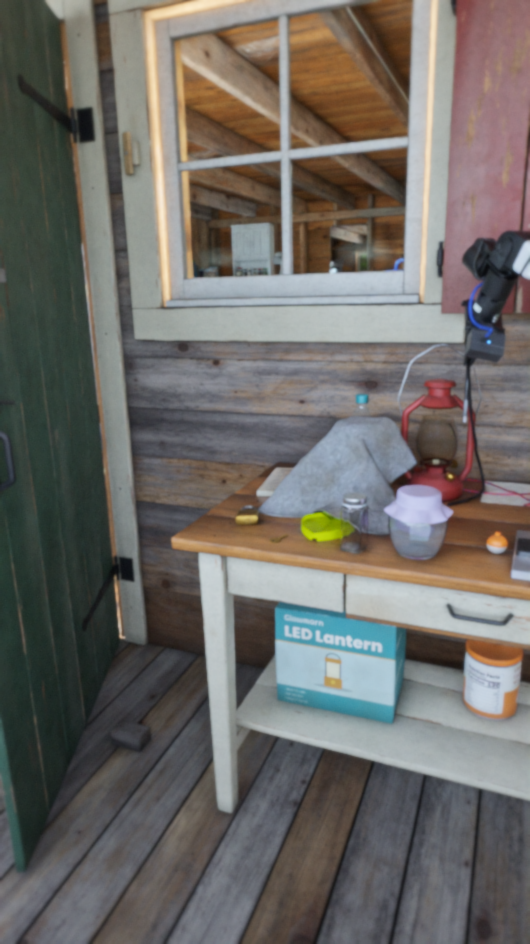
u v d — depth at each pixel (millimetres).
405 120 3363
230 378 1894
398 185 6266
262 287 1792
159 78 1746
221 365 1896
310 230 7505
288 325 1753
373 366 1723
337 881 1353
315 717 1563
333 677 1553
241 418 1918
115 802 1579
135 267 1886
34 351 1499
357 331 1684
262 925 1263
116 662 2181
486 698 1527
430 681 1694
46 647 1533
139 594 2222
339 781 1628
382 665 1496
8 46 1386
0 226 1322
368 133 4289
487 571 1127
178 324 1882
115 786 1630
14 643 1344
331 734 1502
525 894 1313
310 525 1344
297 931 1250
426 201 1557
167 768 1687
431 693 1644
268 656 2109
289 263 1750
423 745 1458
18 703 1357
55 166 1683
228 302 1807
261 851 1430
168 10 1672
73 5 1745
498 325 1260
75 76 1798
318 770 1667
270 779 1640
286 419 1862
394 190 6107
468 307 1288
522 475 1644
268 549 1248
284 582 1311
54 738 1574
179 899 1322
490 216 1410
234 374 1886
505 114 1348
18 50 1443
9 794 1318
